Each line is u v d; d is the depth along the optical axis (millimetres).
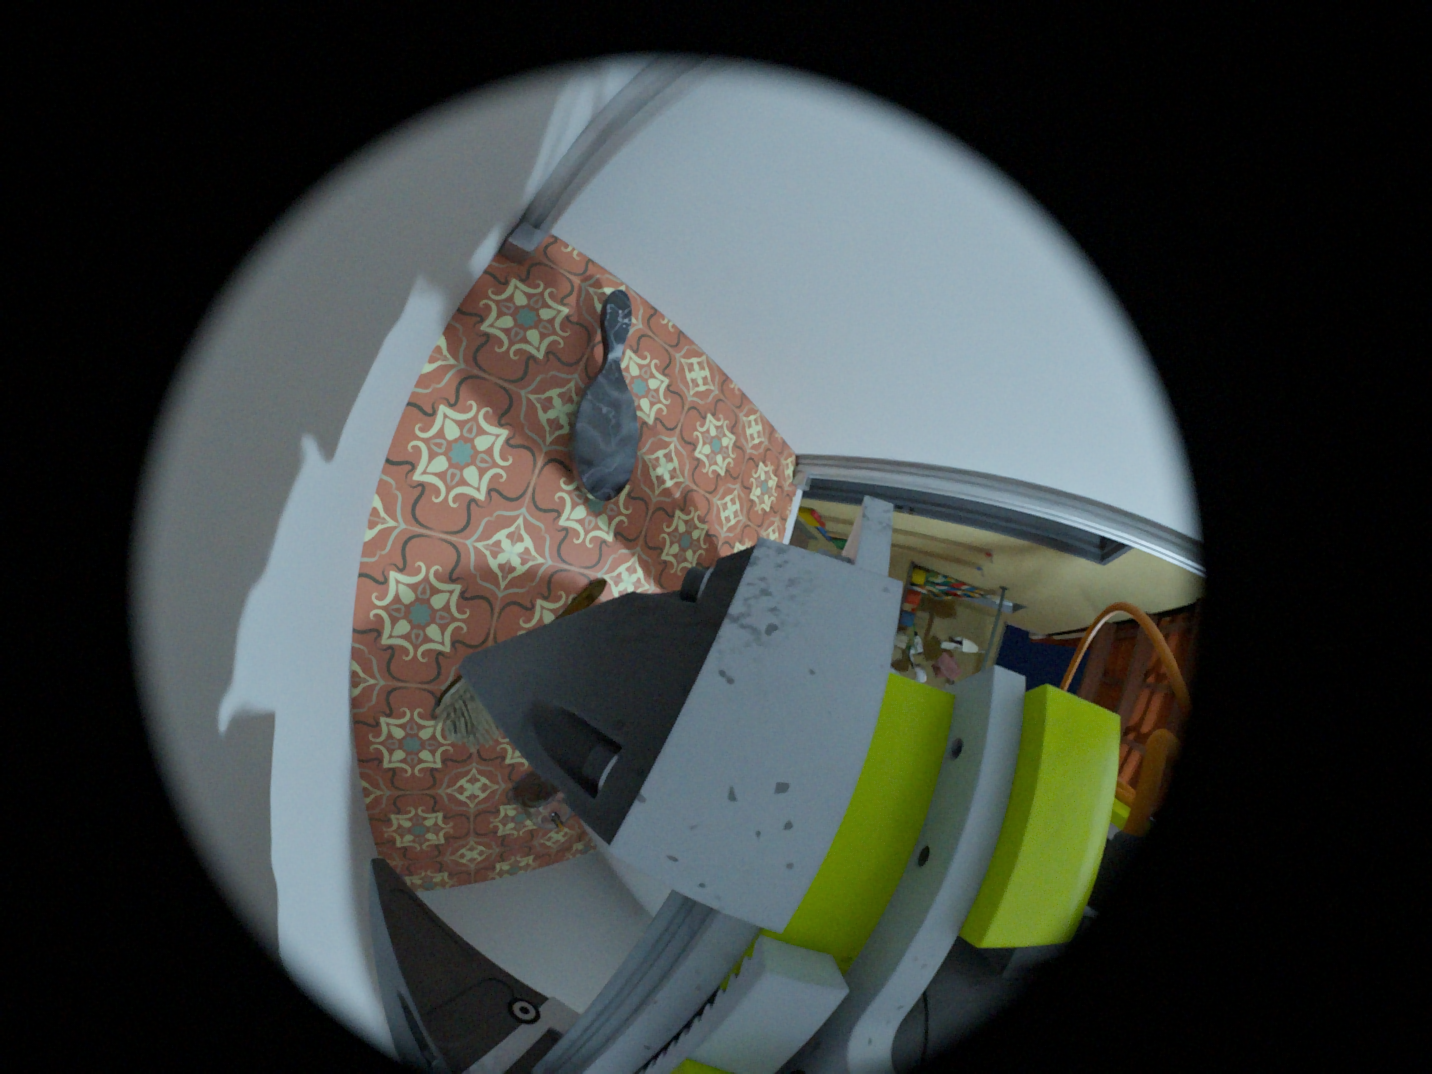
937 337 171
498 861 336
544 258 190
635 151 88
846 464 494
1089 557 612
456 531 235
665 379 328
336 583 124
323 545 92
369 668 202
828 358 279
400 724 228
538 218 146
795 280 191
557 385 253
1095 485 155
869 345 230
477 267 138
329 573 108
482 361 202
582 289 228
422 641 234
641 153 90
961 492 351
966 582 1912
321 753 93
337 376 52
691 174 106
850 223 110
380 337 68
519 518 271
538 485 274
